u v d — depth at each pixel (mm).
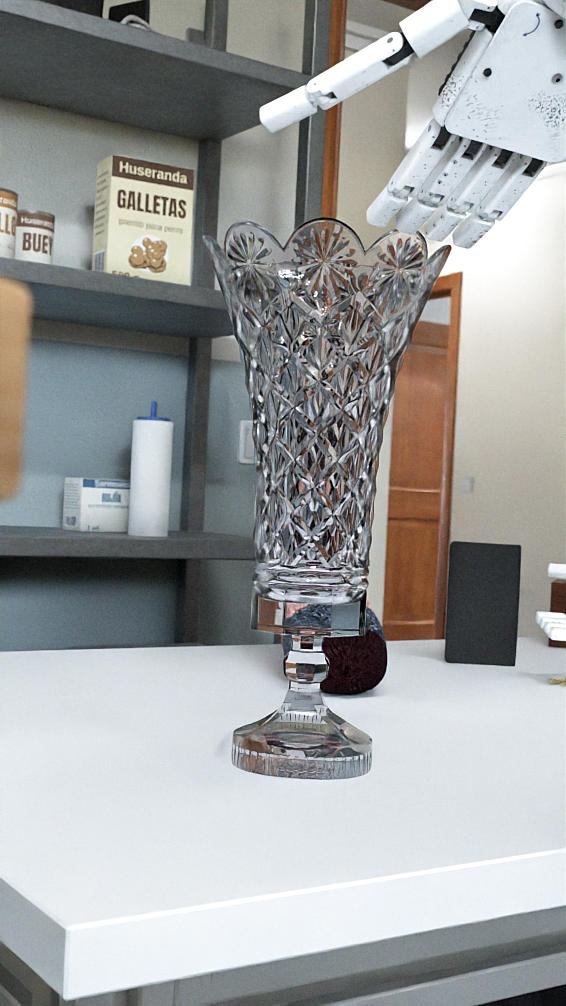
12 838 646
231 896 571
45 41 1803
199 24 2284
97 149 2180
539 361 5750
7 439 192
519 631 5787
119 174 1910
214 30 2253
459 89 665
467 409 6148
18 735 911
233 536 2103
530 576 5743
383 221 753
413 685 1256
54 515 2155
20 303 194
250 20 2343
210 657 1393
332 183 2438
